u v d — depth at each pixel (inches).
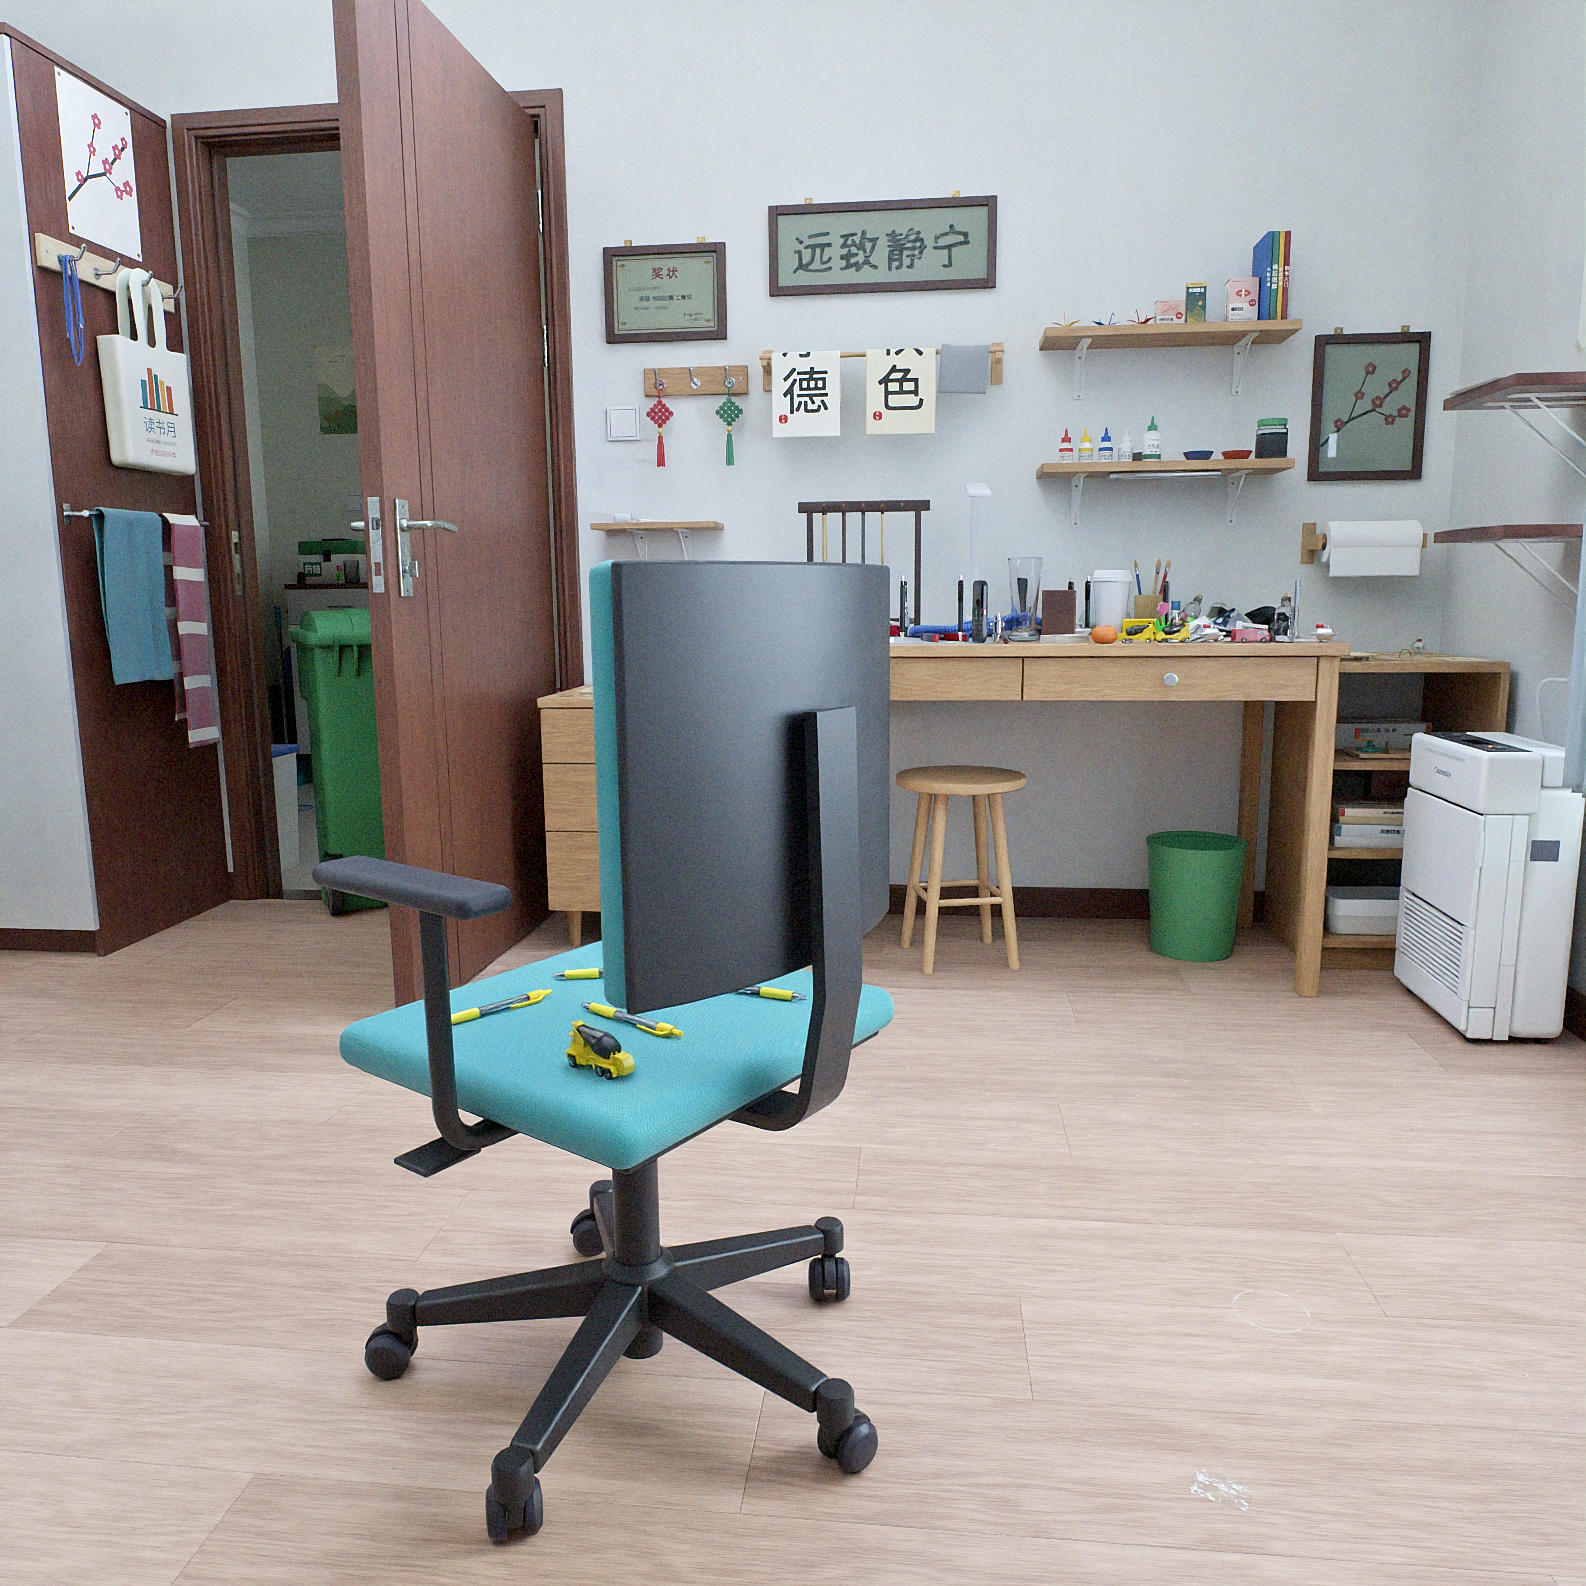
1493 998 87.82
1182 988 102.01
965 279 115.22
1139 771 121.50
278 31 119.65
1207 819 121.48
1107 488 117.46
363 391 87.99
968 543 119.86
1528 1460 46.39
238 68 120.70
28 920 113.42
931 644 98.71
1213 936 108.65
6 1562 42.15
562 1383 45.58
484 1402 50.53
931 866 106.00
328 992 103.18
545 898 124.46
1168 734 120.57
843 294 117.42
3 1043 91.89
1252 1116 77.16
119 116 114.63
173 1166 71.78
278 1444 48.08
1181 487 116.64
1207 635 96.99
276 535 224.96
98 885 113.09
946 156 114.29
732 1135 75.30
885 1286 58.75
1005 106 112.97
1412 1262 60.22
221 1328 55.78
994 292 115.76
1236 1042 89.76
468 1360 53.33
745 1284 59.04
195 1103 80.73
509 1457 42.36
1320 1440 47.70
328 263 215.62
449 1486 45.74
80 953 115.13
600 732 37.57
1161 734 120.65
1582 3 90.81
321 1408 50.21
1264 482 115.67
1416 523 110.93
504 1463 42.07
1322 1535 42.88
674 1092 41.28
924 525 120.08
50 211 105.85
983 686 98.67
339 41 84.17
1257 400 114.56
